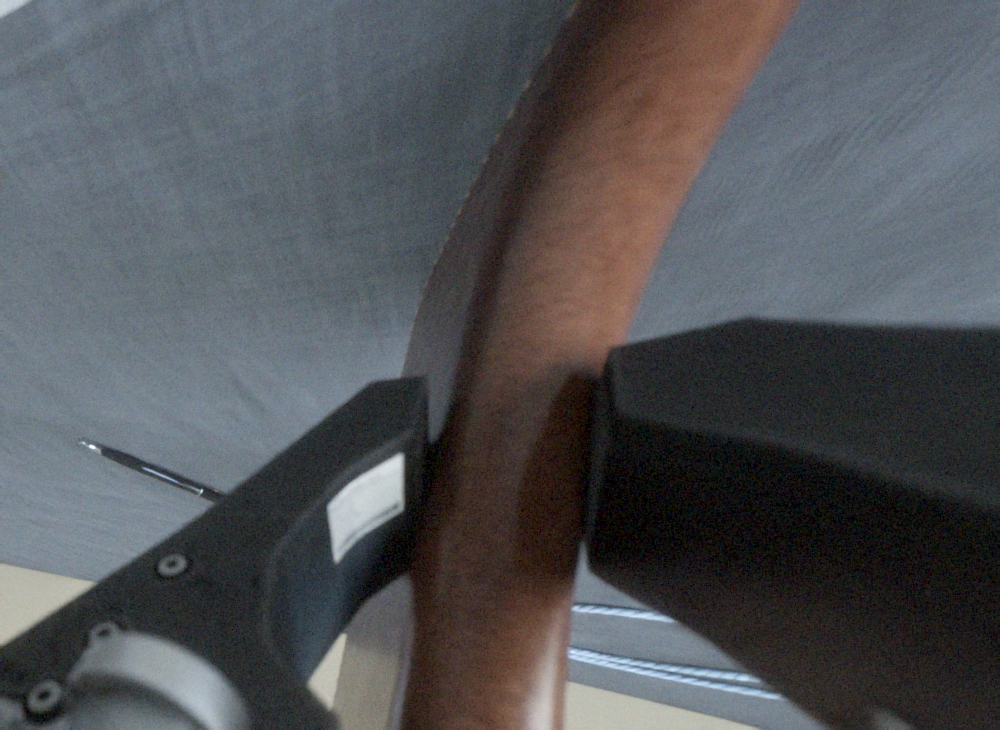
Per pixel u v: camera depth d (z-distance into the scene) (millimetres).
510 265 98
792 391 69
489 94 130
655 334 177
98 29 136
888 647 61
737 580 70
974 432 60
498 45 124
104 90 146
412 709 83
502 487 87
